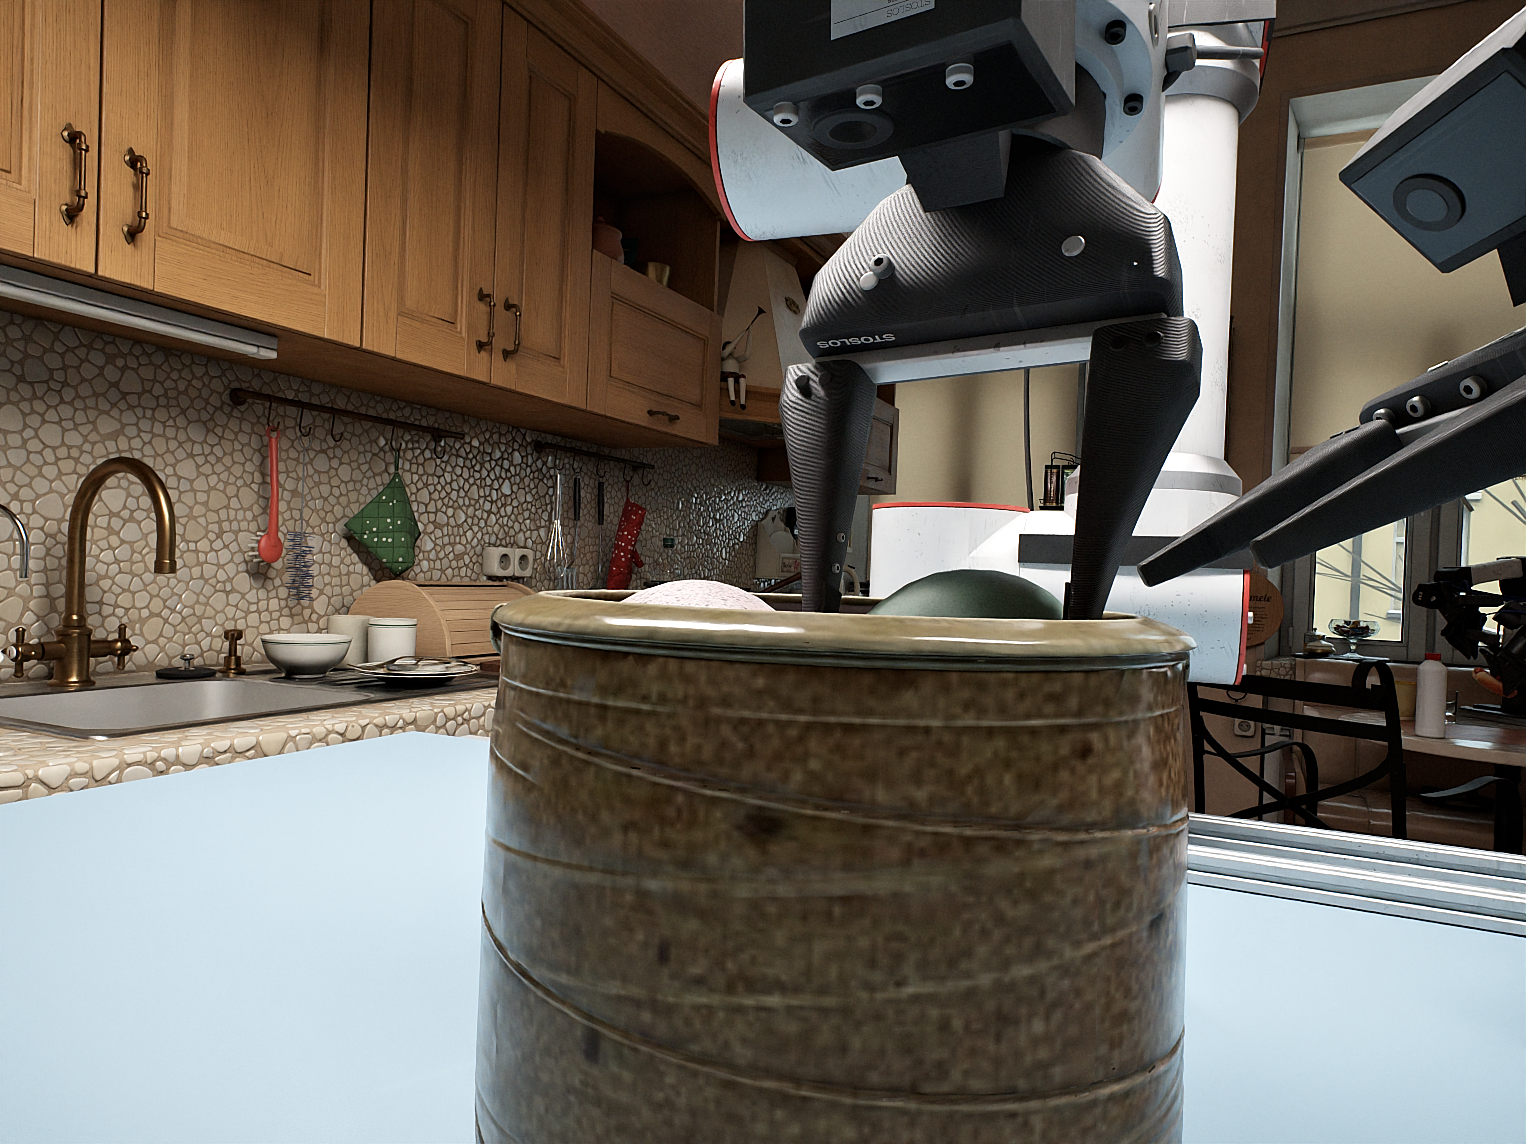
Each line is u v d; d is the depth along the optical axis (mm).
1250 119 3708
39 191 1166
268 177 1430
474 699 1448
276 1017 398
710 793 175
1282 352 3774
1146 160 411
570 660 193
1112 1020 185
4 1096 336
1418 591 2929
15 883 545
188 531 1692
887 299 278
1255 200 3697
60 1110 329
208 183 1350
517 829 203
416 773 853
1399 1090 375
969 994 172
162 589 1656
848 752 171
